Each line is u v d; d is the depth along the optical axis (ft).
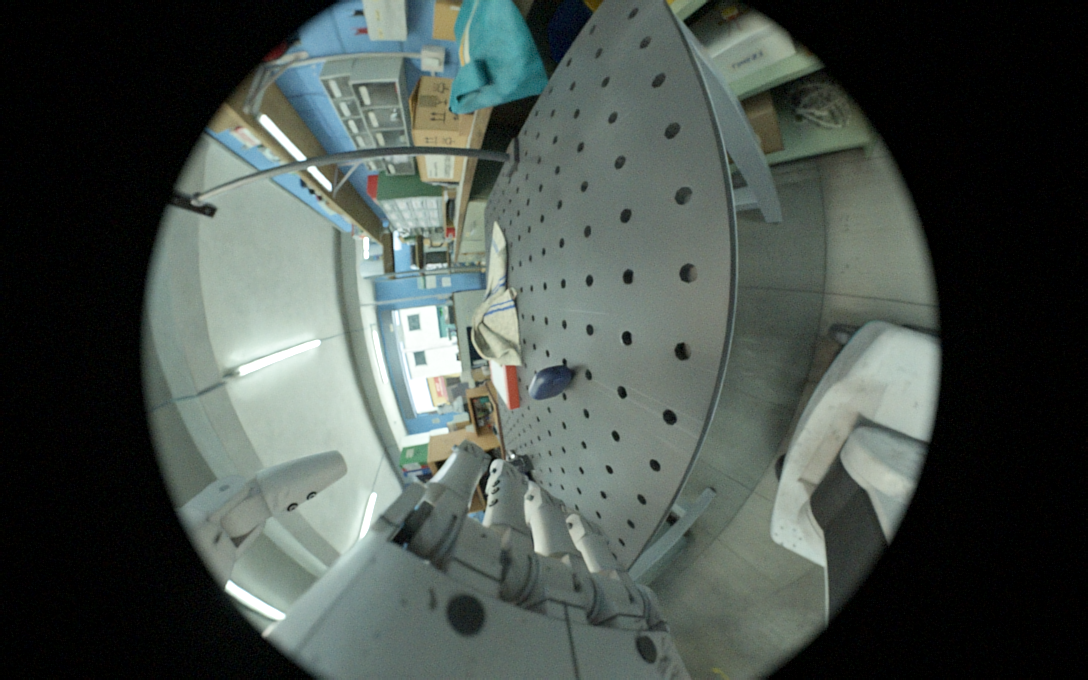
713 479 2.101
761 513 1.345
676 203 0.303
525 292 1.146
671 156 0.271
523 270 1.127
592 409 0.698
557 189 0.671
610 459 0.624
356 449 6.957
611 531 0.629
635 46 0.184
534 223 0.905
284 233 3.352
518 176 0.994
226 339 1.713
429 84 0.832
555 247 0.769
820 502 0.362
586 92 0.379
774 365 1.440
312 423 4.522
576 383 0.779
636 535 0.498
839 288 0.740
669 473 0.401
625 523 0.553
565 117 0.506
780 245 1.178
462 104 0.741
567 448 0.923
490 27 0.299
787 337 1.288
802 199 0.822
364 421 8.506
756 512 1.410
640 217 0.392
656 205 0.345
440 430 15.285
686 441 0.362
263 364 2.773
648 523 0.455
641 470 0.491
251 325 2.474
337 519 3.955
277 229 3.012
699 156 0.224
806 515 0.409
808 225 0.860
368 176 2.362
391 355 13.791
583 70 0.344
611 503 0.627
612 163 0.411
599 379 0.643
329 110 0.929
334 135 1.331
